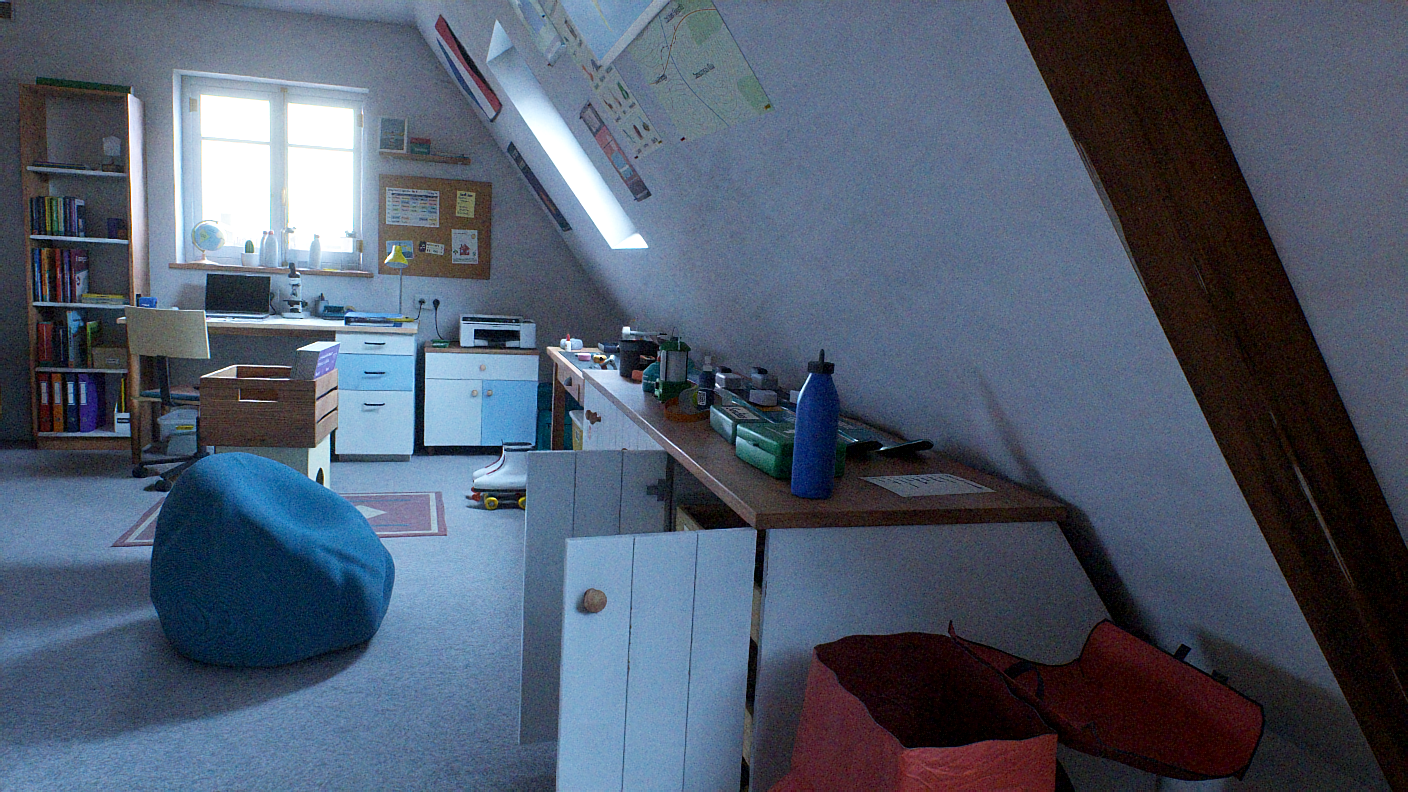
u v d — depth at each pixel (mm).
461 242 5455
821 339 2345
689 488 2097
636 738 1449
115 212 4929
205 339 4077
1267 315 893
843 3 1261
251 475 2645
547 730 2073
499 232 5519
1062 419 1488
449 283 5483
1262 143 820
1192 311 919
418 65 5261
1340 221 802
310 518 2709
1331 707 1338
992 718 1299
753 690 1817
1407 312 802
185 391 4267
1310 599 1060
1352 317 857
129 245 4736
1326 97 739
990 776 1103
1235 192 861
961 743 1385
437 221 5401
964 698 1371
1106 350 1248
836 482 1705
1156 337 1134
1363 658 1046
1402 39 661
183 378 5166
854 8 1245
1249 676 1498
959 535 1579
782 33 1469
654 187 2833
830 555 1516
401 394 4886
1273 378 906
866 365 2168
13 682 2320
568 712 1399
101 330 4929
